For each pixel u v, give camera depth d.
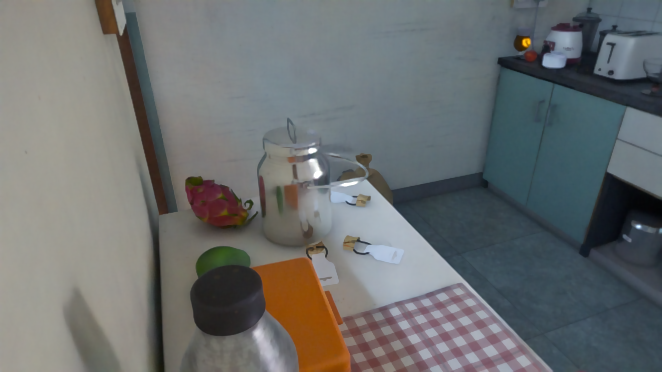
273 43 1.951
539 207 2.337
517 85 2.328
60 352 0.232
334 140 2.283
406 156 2.500
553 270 2.062
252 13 1.864
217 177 2.139
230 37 1.875
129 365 0.392
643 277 1.921
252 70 1.971
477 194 2.713
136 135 0.833
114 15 0.629
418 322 0.578
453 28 2.244
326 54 2.062
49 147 0.280
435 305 0.606
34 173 0.244
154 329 0.587
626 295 1.907
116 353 0.353
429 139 2.505
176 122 1.951
